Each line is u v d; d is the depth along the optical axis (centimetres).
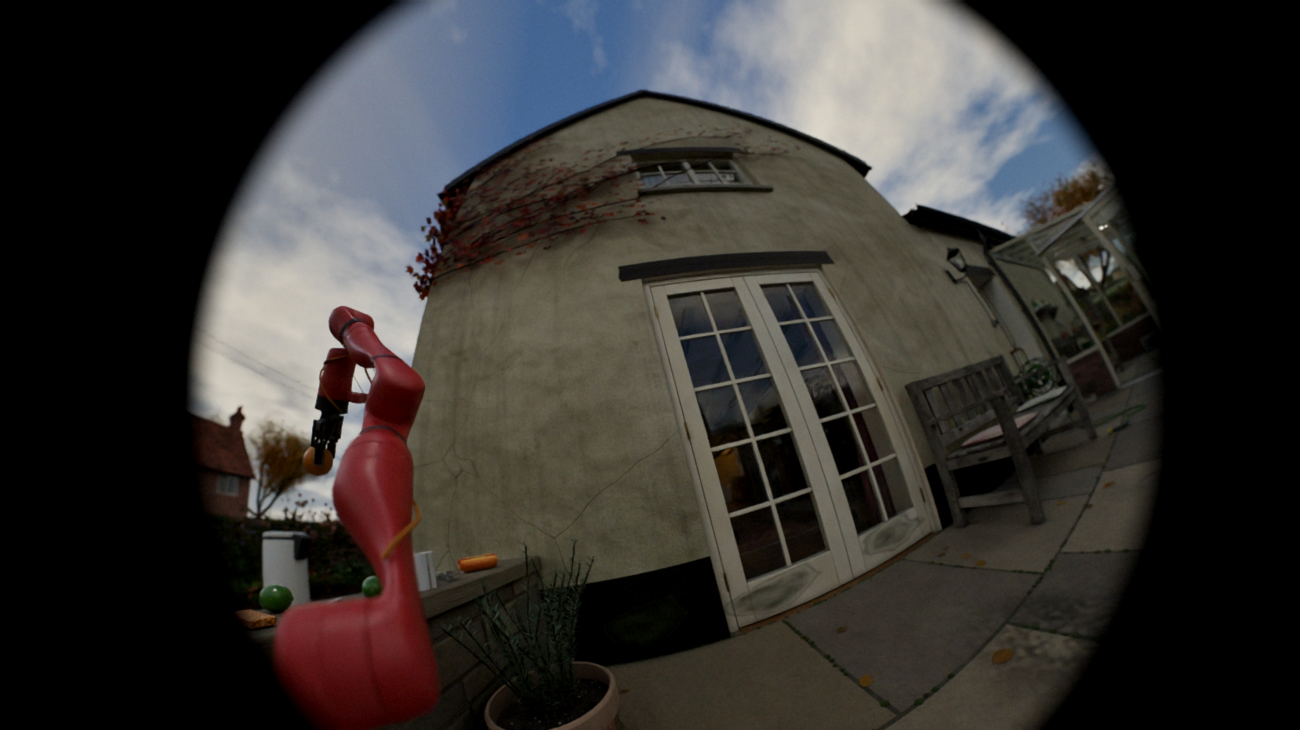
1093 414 116.4
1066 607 28.1
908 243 217.6
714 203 205.3
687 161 231.1
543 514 115.2
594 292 161.5
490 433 126.6
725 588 111.4
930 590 75.2
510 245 176.6
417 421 125.1
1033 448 142.7
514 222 180.6
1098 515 42.1
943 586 72.9
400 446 25.1
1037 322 205.6
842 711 42.5
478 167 215.6
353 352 34.4
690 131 273.1
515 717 38.0
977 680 30.1
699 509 124.0
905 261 203.7
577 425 131.3
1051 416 88.4
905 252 209.8
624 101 327.4
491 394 134.0
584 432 130.3
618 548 112.5
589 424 131.9
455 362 139.5
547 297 158.8
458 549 104.7
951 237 244.0
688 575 109.9
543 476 121.4
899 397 148.7
